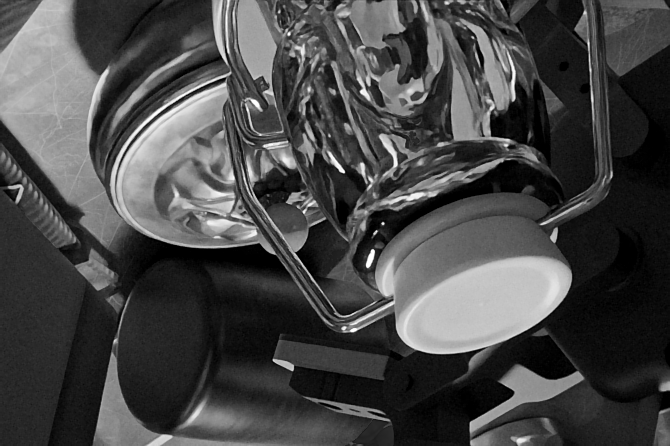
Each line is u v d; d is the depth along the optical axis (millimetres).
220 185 632
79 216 758
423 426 394
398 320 217
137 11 656
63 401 51
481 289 216
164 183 636
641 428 365
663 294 363
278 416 785
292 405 785
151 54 617
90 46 665
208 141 622
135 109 625
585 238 370
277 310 780
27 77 669
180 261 781
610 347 366
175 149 625
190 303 767
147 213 657
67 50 663
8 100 678
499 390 403
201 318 759
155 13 645
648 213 373
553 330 379
